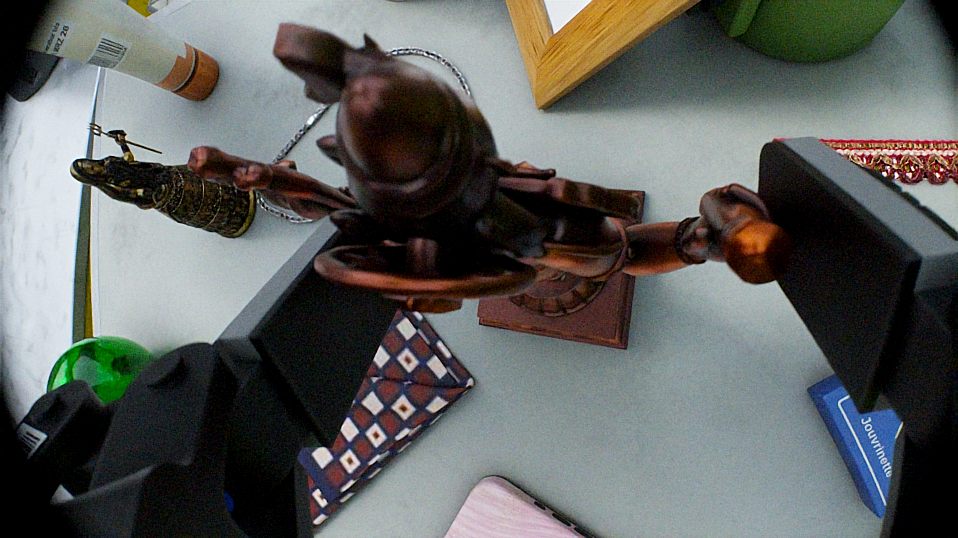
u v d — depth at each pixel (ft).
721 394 0.675
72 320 1.321
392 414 0.786
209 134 1.029
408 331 0.812
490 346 0.786
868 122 0.643
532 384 0.760
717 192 0.237
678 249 0.266
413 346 0.805
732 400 0.669
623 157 0.751
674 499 0.678
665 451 0.690
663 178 0.730
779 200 0.210
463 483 0.778
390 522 0.810
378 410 0.792
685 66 0.734
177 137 1.063
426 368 0.796
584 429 0.729
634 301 0.725
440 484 0.789
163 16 1.137
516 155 0.805
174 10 1.124
